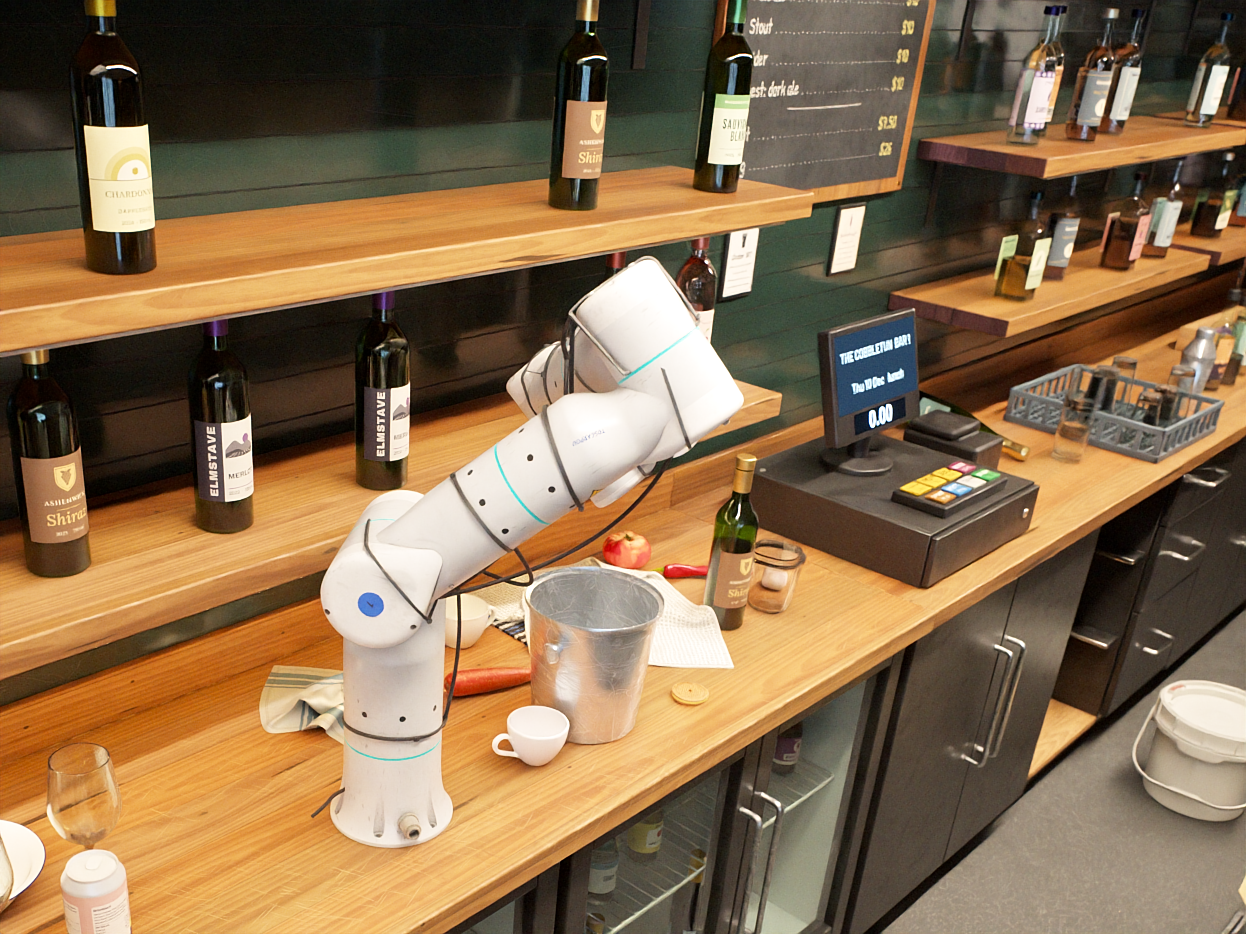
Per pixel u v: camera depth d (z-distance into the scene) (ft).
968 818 9.921
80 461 4.761
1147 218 11.052
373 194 6.058
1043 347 12.524
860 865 8.640
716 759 6.237
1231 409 11.653
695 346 4.247
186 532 5.289
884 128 8.933
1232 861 10.699
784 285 8.884
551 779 5.842
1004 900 10.073
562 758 5.999
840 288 9.438
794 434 9.656
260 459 6.065
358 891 5.081
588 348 4.601
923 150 9.462
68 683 5.829
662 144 7.419
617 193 6.544
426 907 5.020
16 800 5.473
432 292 6.554
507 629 7.068
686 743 6.176
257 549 5.184
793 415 9.620
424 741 5.225
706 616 7.177
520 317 7.091
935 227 10.142
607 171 7.167
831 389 8.083
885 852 8.818
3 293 4.138
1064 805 11.283
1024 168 9.003
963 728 9.048
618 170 7.229
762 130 7.933
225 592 5.006
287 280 4.680
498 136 6.489
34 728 5.738
